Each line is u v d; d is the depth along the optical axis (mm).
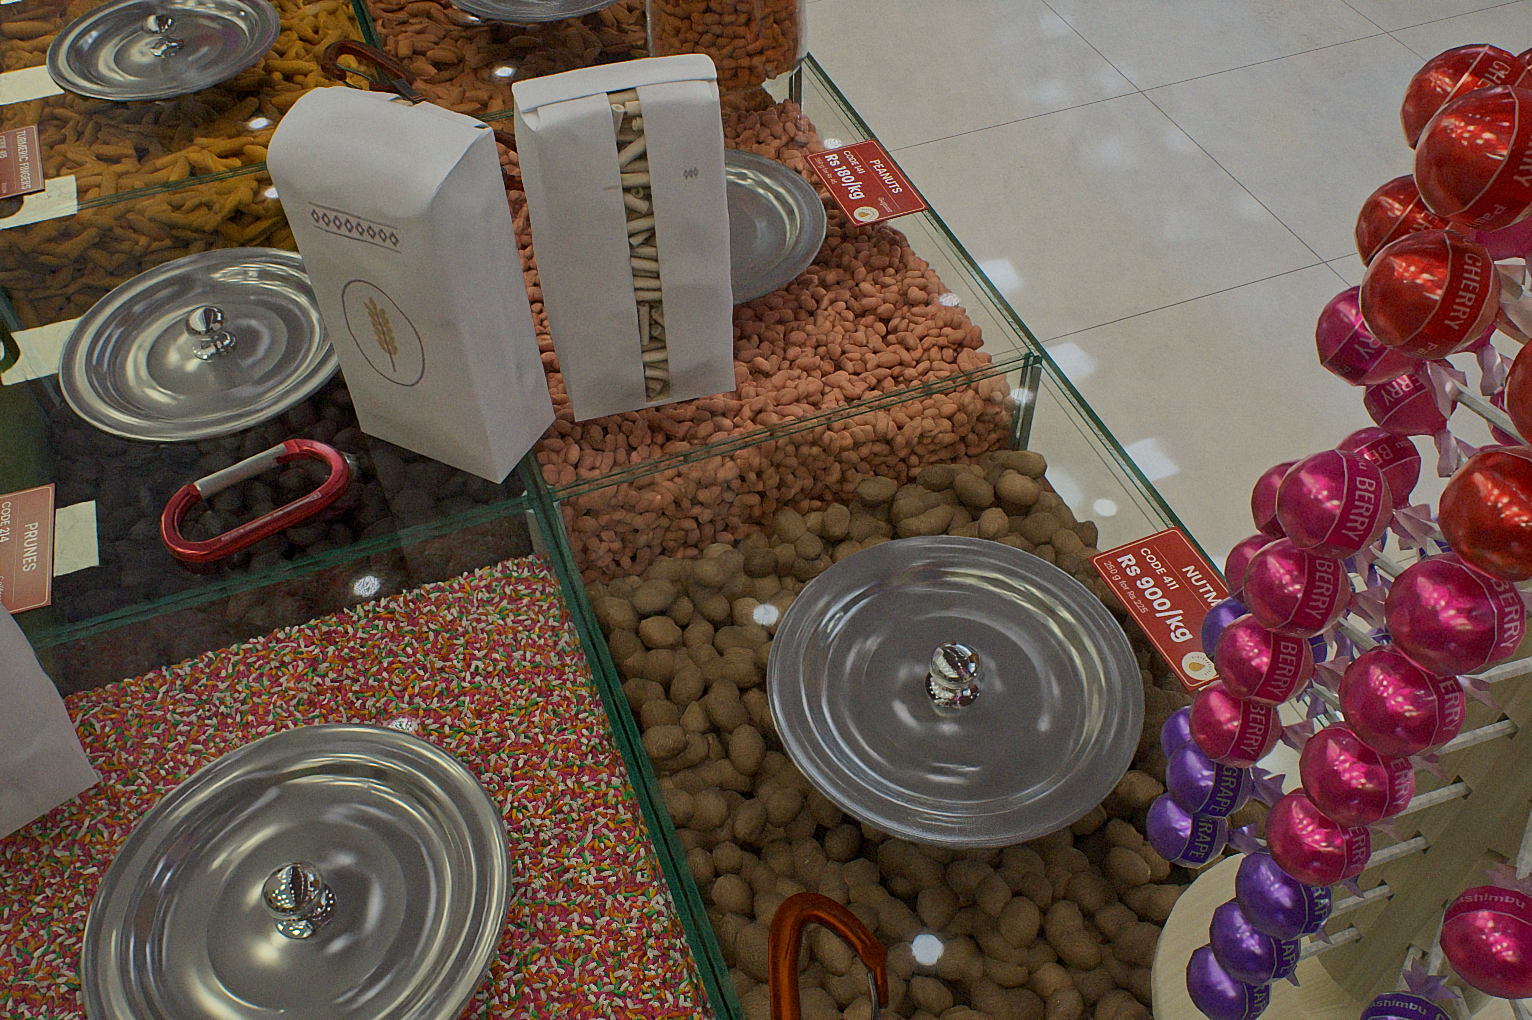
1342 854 345
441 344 690
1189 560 717
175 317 884
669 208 696
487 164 650
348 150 639
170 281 896
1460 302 266
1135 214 2424
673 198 692
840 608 704
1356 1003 510
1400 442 415
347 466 766
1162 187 2477
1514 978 309
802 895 586
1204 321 2224
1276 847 355
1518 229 340
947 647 658
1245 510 1943
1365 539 318
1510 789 369
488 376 715
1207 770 416
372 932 595
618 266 714
